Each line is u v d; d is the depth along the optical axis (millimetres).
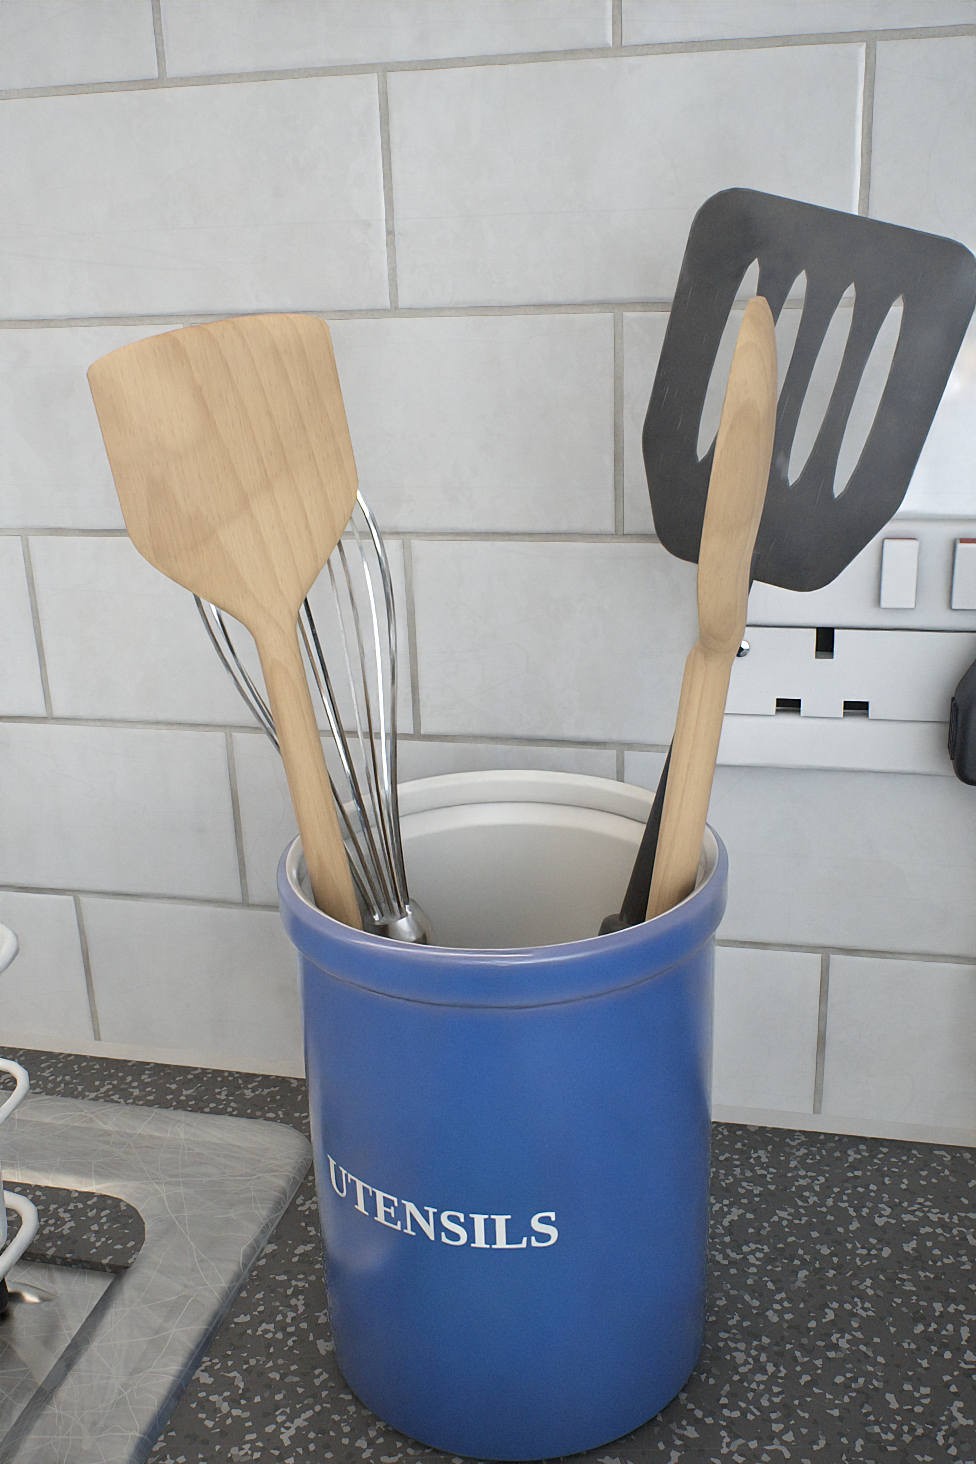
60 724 542
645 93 420
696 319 373
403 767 514
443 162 440
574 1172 351
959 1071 504
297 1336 431
